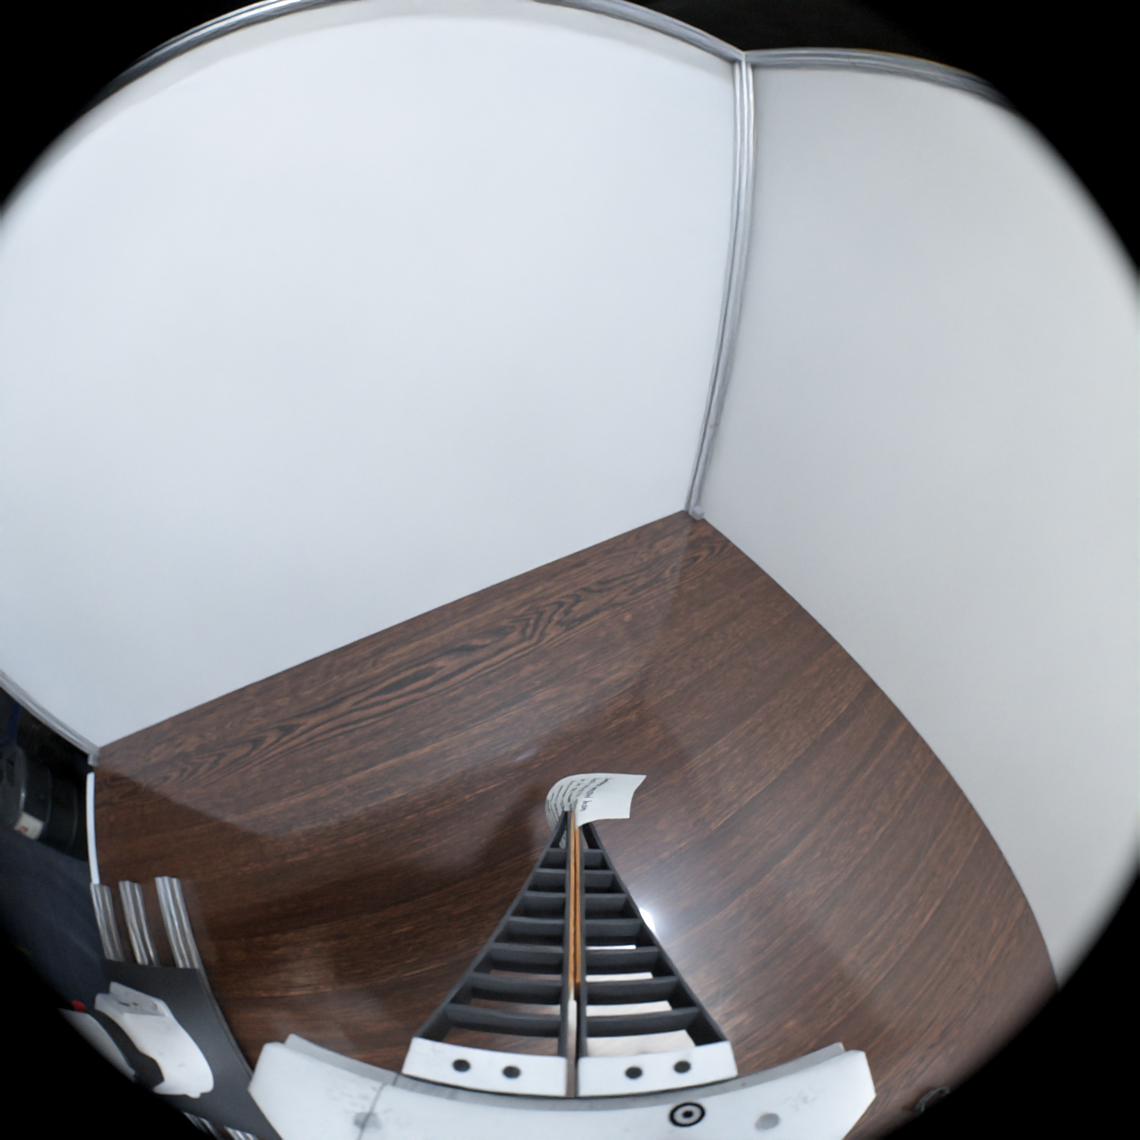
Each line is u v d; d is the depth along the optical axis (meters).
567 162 0.257
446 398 0.396
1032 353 0.137
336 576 0.472
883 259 0.239
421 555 0.522
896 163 0.140
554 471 0.538
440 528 0.508
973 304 0.175
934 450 0.297
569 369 0.440
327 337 0.291
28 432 0.132
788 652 0.521
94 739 0.357
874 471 0.385
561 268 0.346
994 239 0.105
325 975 0.238
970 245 0.136
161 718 0.433
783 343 0.424
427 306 0.318
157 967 0.139
